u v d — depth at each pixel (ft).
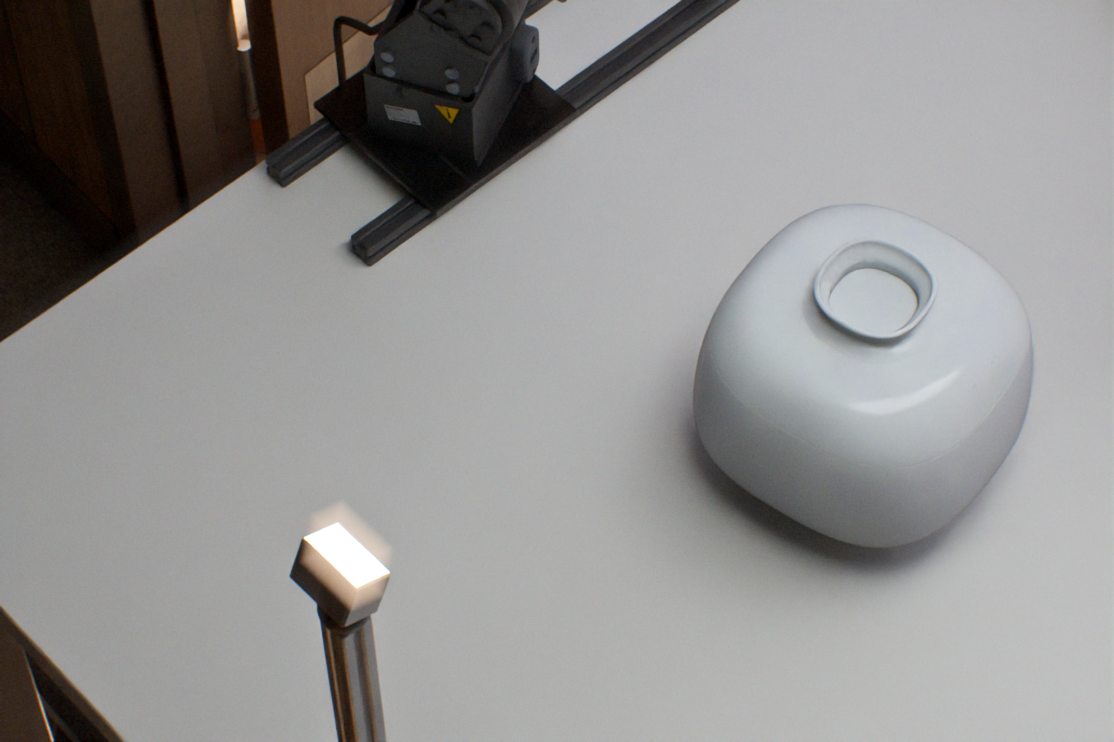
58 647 6.456
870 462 6.171
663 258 7.029
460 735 6.327
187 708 6.369
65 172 10.470
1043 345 6.878
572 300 6.963
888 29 7.420
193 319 6.943
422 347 6.892
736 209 7.108
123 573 6.559
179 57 9.656
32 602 6.520
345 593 4.823
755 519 6.621
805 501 6.327
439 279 7.001
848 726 6.330
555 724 6.339
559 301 6.961
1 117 10.685
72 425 6.780
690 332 6.908
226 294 6.982
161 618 6.494
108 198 10.241
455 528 6.616
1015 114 7.263
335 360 6.874
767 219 7.090
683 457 6.715
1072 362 6.850
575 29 7.430
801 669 6.408
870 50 7.382
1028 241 7.046
